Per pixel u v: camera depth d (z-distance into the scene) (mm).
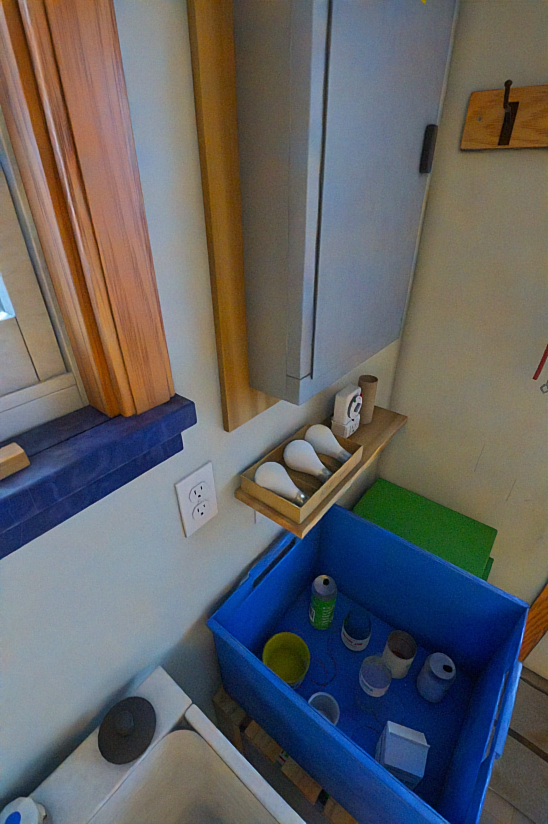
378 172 461
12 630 391
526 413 961
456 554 1018
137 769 477
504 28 682
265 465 615
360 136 405
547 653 1230
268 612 902
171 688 554
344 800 654
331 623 969
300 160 363
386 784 479
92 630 487
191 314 444
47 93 253
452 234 896
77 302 337
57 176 288
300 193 378
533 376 862
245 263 464
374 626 980
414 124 494
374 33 364
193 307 443
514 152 756
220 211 411
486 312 922
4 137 289
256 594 807
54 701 474
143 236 346
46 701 463
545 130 698
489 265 875
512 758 1093
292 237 406
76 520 412
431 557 791
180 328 438
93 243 313
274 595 895
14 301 344
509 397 972
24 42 243
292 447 663
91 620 480
